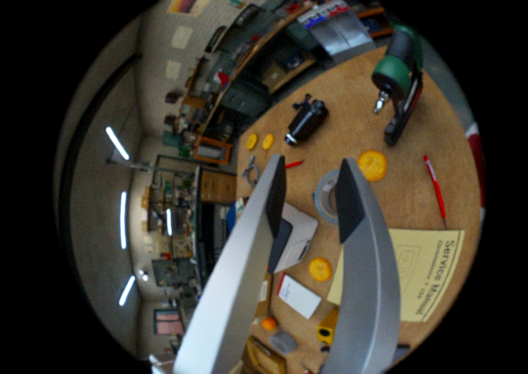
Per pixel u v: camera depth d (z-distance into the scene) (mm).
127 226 2050
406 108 104
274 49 1207
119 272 1049
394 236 151
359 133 233
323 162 308
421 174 121
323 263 259
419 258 94
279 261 246
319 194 261
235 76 1265
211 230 2373
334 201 274
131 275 1603
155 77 1149
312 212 317
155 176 2971
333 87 282
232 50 1165
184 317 1791
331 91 289
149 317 1088
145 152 2703
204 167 1852
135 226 2245
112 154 1150
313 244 299
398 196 161
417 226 118
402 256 126
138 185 2497
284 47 1159
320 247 282
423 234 101
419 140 119
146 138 2715
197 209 1691
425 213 108
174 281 1520
